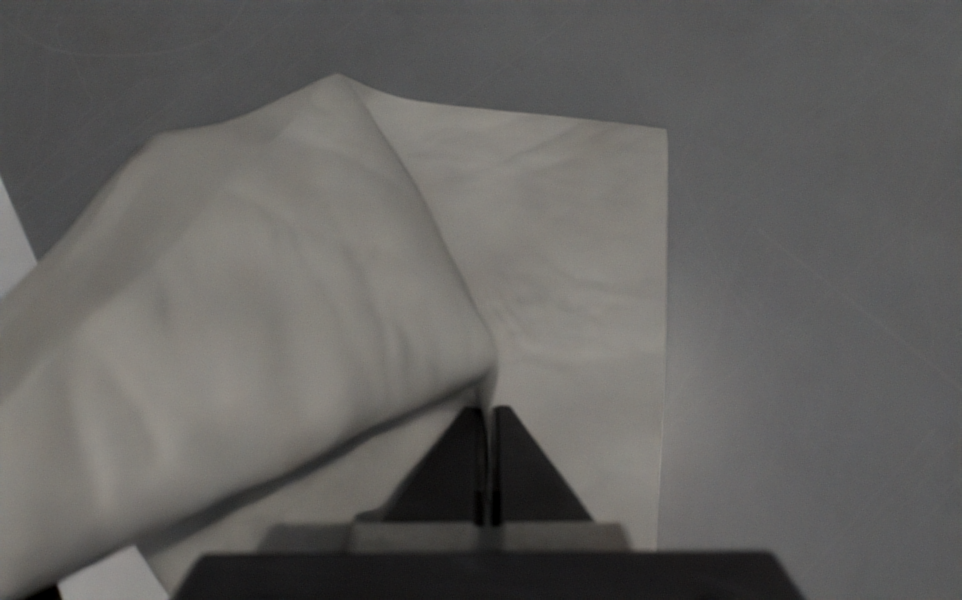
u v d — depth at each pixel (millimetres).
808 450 155
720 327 165
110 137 183
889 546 148
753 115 185
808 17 196
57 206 176
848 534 149
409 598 65
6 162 180
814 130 183
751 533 149
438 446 118
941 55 191
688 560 70
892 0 198
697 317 166
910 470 153
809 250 171
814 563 147
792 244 172
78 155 181
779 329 165
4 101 187
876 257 171
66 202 176
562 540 88
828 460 154
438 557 71
